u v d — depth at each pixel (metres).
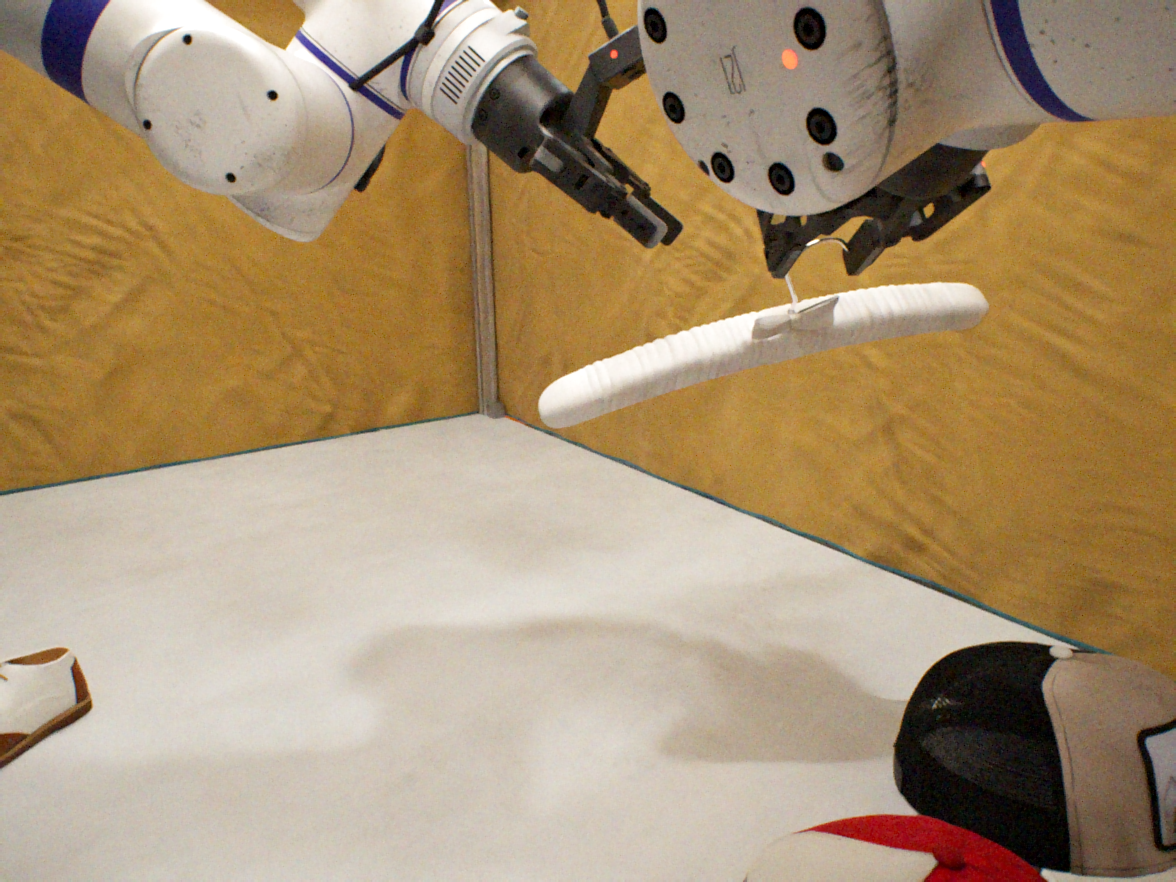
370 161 0.715
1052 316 0.791
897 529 0.976
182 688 0.772
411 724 0.716
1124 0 0.186
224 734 0.706
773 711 0.728
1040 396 0.813
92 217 1.268
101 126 1.252
